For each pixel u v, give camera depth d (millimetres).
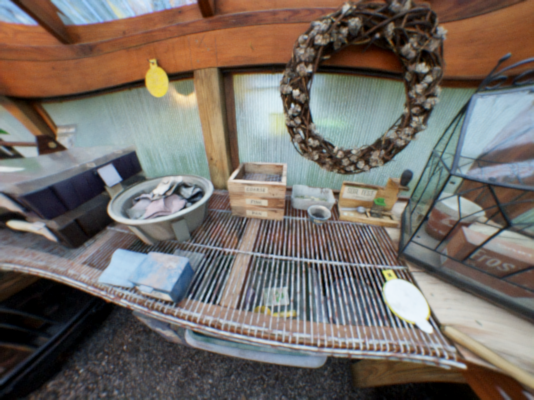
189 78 529
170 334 655
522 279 239
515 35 316
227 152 633
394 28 293
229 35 405
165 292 270
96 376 649
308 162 655
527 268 218
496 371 212
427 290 299
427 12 276
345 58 395
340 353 253
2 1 478
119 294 310
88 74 510
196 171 768
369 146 472
